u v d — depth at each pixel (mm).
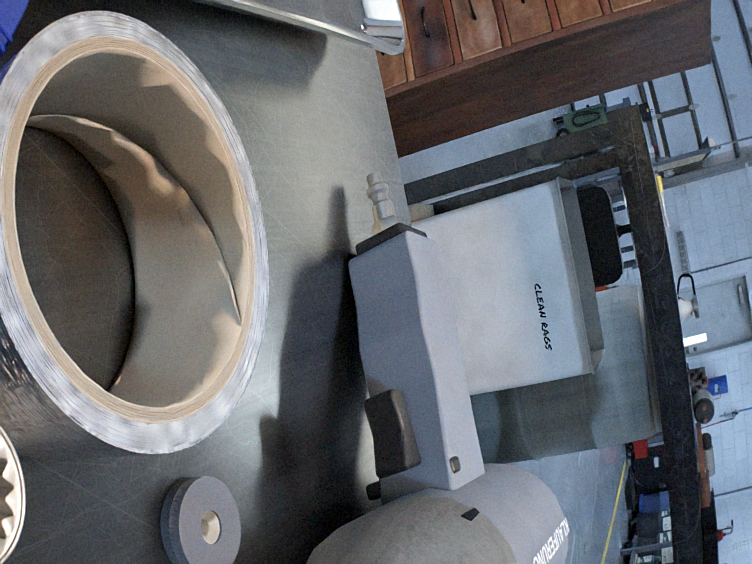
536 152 1552
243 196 181
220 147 176
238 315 172
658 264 1403
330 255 318
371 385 303
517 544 244
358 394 317
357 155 364
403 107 1995
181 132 176
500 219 1860
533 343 1842
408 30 1895
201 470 212
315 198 314
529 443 2511
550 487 4010
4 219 109
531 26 1709
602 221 2127
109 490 175
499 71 1835
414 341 295
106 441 123
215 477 218
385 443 267
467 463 286
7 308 107
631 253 8734
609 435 2388
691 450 1388
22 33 170
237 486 227
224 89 263
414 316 299
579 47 1731
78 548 160
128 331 195
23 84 117
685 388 1390
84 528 163
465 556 210
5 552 97
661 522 7186
